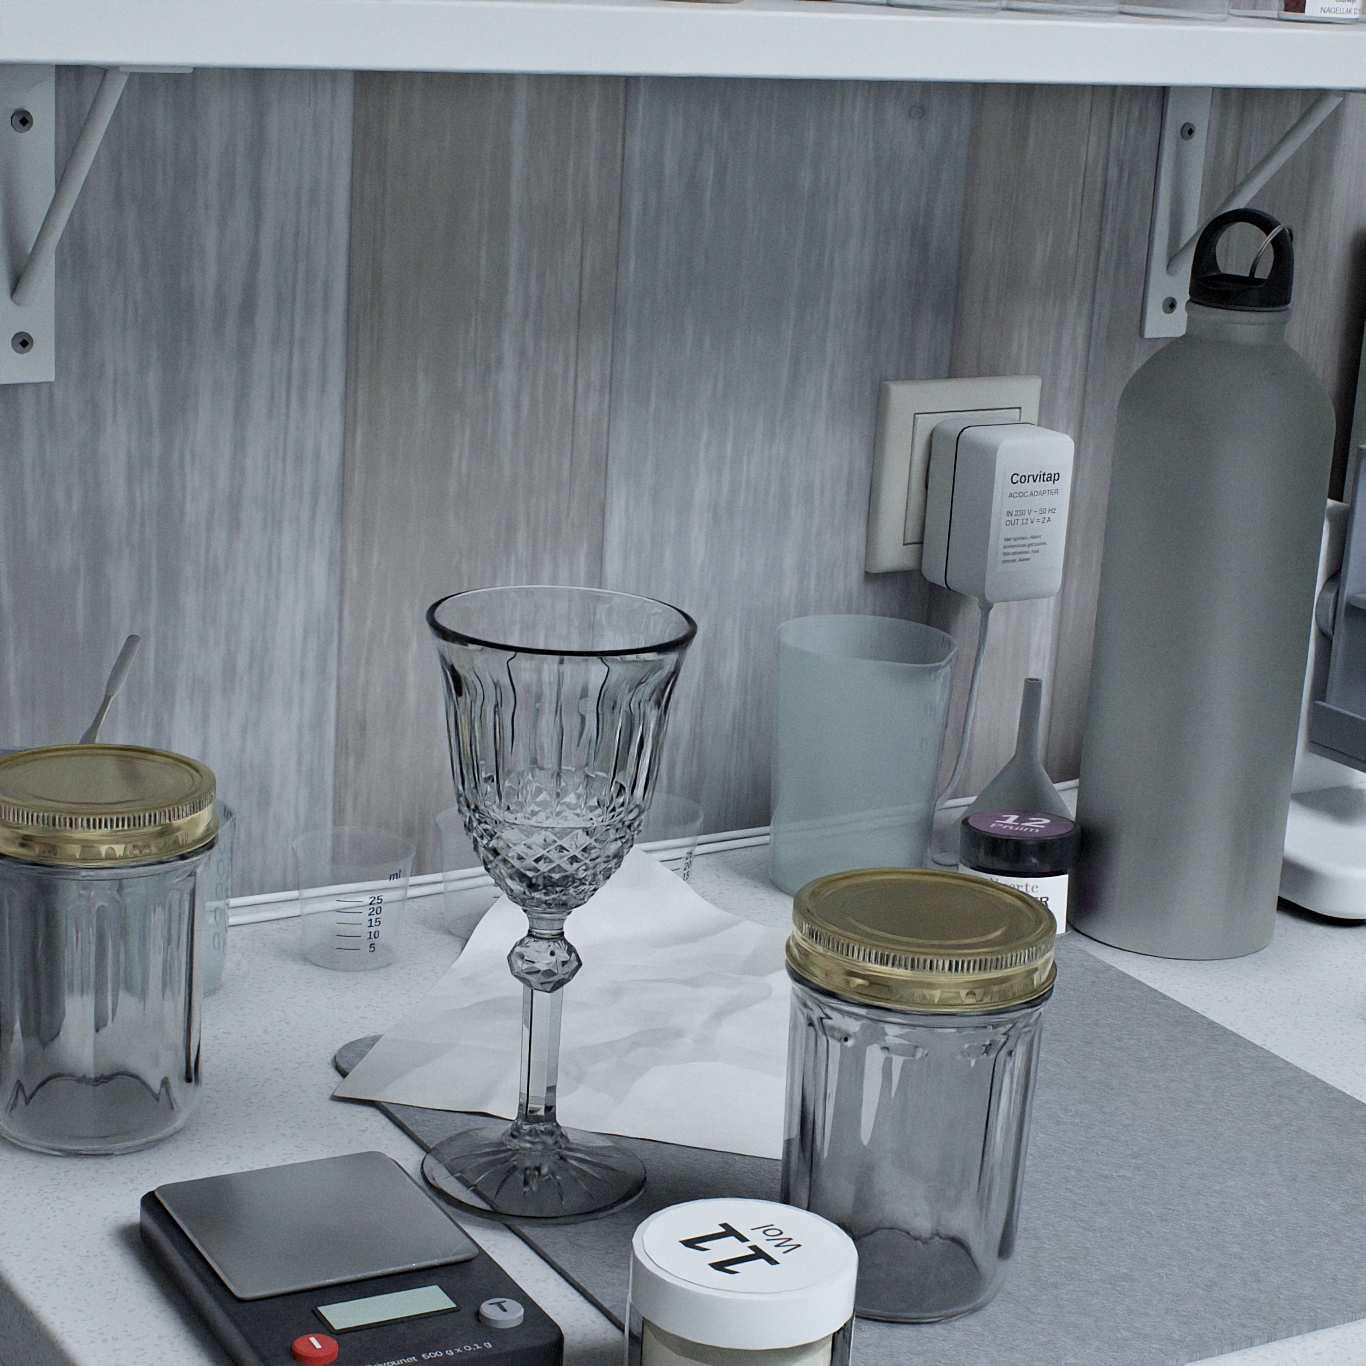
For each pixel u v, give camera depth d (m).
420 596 1.121
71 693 1.054
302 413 1.074
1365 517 1.185
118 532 1.047
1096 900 1.112
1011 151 1.217
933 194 1.201
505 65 0.913
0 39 0.826
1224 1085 0.979
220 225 1.037
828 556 1.222
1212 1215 0.881
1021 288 1.239
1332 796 1.228
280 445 1.072
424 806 1.147
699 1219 0.755
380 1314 0.764
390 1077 0.943
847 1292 0.732
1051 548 1.211
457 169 1.081
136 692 1.068
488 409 1.115
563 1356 0.779
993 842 1.096
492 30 0.907
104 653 1.057
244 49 0.865
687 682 1.200
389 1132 0.909
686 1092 0.945
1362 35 1.102
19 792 0.862
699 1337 0.720
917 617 1.256
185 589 1.067
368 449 1.092
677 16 0.941
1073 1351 0.793
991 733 1.296
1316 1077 0.991
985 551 1.195
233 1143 0.894
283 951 1.053
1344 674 1.203
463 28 0.902
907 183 1.192
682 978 1.047
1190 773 1.080
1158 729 1.080
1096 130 1.238
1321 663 1.214
